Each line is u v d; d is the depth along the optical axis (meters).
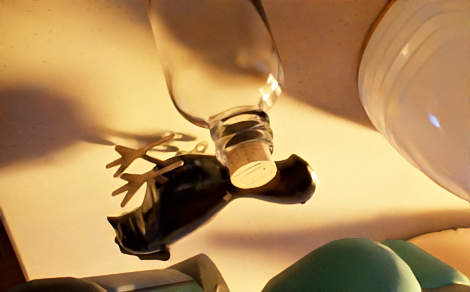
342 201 0.622
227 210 0.597
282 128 0.549
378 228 0.659
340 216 0.635
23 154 0.511
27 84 0.472
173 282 0.191
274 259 0.656
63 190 0.542
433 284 0.271
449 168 0.505
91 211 0.564
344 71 0.524
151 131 0.522
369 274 0.197
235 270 0.654
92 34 0.458
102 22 0.454
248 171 0.376
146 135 0.524
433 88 0.483
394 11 0.488
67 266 0.601
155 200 0.510
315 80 0.524
